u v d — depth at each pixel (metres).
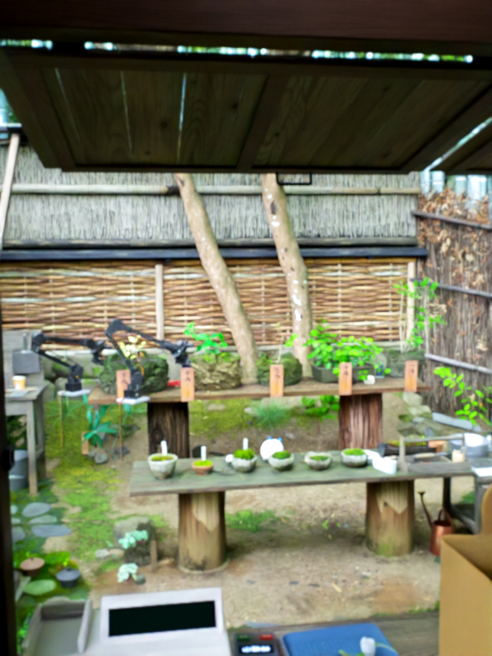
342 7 1.082
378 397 4.751
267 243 5.862
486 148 1.645
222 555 3.258
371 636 1.216
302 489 4.412
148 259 5.727
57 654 0.928
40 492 4.421
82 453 5.084
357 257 5.994
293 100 1.342
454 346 6.002
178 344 4.302
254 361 5.581
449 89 1.319
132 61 1.134
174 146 1.579
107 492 4.406
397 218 6.106
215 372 4.539
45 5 1.017
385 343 6.125
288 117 1.431
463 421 5.908
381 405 4.797
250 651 1.126
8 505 1.132
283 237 5.533
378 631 1.214
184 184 5.361
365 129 1.515
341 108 1.393
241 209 5.855
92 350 4.583
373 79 1.261
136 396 4.190
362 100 1.355
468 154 1.713
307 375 5.680
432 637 1.219
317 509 4.056
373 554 3.384
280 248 5.576
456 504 3.703
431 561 3.307
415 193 6.041
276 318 6.000
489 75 1.240
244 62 1.154
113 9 1.031
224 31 1.059
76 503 4.208
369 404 4.727
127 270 5.780
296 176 5.912
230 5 1.056
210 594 0.991
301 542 3.549
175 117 1.407
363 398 4.725
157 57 1.133
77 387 4.489
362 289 6.067
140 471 3.308
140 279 5.769
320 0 1.076
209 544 3.206
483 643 0.825
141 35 1.060
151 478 3.191
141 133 1.490
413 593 2.983
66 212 5.644
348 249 5.926
